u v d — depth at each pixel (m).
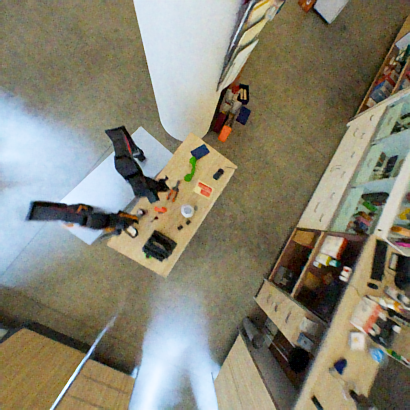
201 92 1.114
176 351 1.709
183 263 1.771
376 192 1.568
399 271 1.120
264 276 1.977
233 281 1.890
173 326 1.714
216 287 1.841
